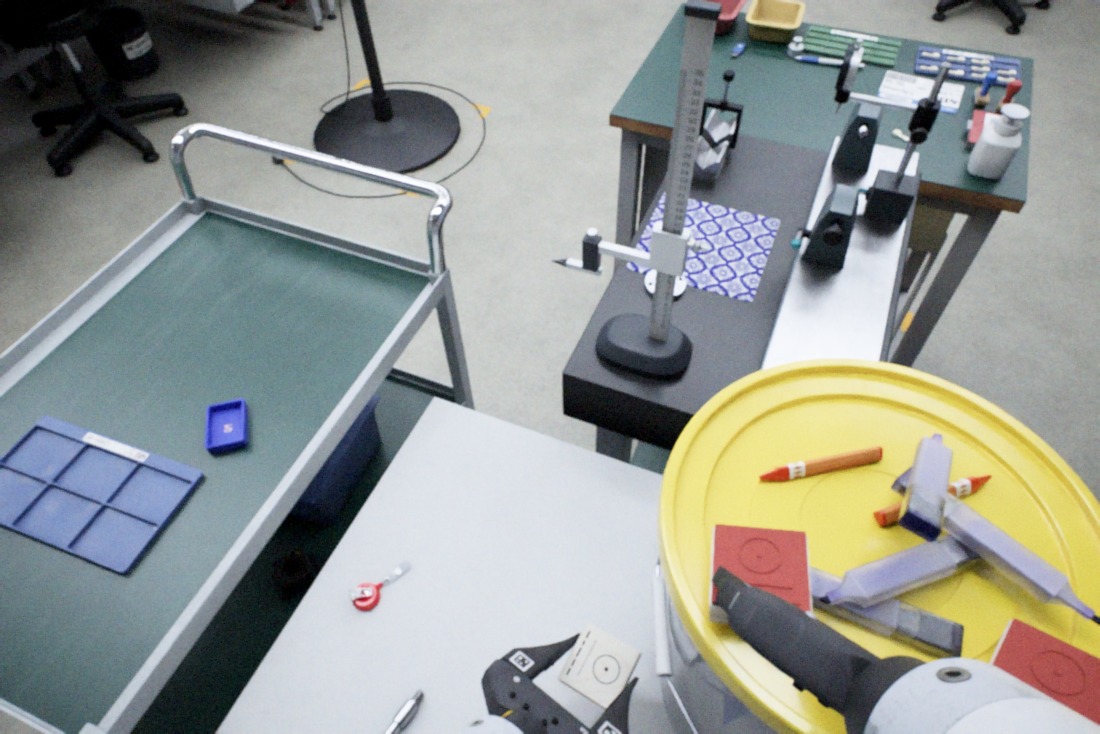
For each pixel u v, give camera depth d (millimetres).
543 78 3047
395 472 1009
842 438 591
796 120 1429
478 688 830
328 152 2705
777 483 566
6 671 786
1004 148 1252
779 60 1570
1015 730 239
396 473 1008
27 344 1058
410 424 1361
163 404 1003
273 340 1072
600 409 1012
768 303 1057
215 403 1002
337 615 886
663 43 1626
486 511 968
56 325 1091
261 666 850
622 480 993
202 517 894
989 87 1422
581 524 954
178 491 914
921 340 1592
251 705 824
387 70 3110
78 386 1025
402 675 840
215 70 3134
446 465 1014
